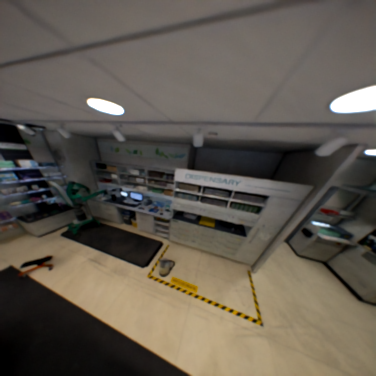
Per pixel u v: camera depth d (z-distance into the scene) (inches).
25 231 91.76
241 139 48.78
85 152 100.31
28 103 29.36
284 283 73.03
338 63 10.40
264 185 54.92
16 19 9.32
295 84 13.55
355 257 73.91
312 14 7.23
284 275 78.39
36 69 15.40
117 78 15.67
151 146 90.73
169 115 28.22
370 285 64.54
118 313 52.39
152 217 92.41
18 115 44.43
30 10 8.57
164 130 45.96
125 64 13.00
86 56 12.30
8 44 11.84
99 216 117.91
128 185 105.30
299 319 56.37
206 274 73.95
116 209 104.37
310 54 9.77
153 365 40.35
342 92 14.14
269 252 66.99
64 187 107.49
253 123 27.65
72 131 77.08
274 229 63.02
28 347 41.52
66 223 103.40
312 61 10.45
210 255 88.88
